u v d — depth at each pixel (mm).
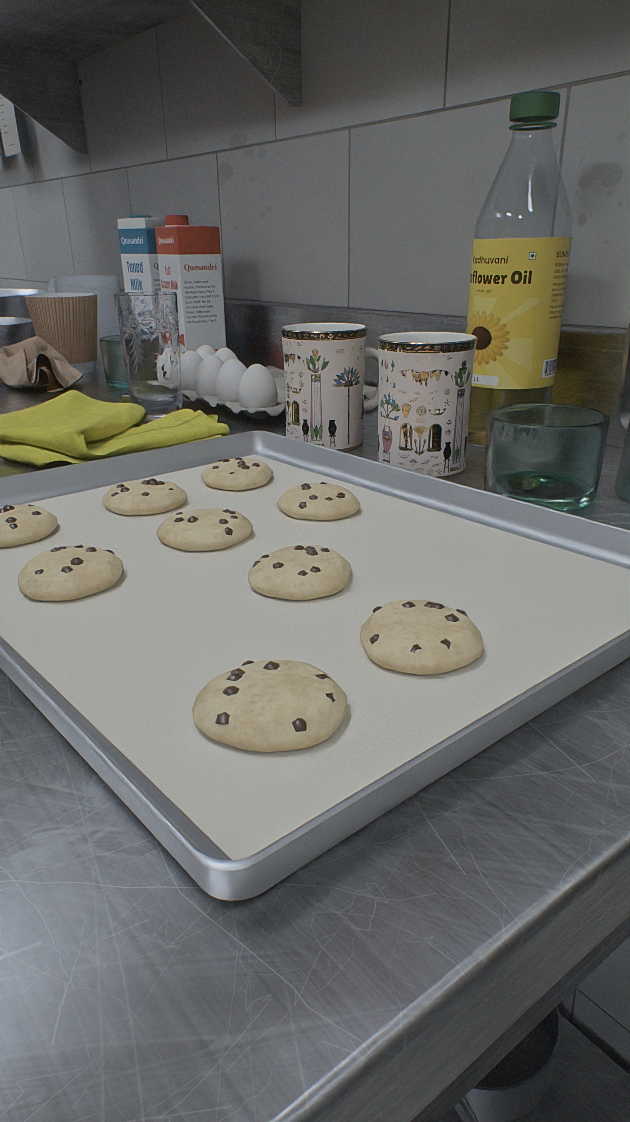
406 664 326
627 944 886
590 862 236
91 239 1516
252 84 1016
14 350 1075
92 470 598
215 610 391
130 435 725
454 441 609
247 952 207
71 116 1390
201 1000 194
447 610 359
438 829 248
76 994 196
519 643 355
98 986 198
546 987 233
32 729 303
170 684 326
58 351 1128
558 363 727
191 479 613
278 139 1003
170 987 198
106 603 401
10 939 212
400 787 246
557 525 473
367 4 836
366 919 216
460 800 261
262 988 197
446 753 258
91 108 1377
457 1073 211
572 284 726
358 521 515
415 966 202
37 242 1737
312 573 402
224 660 344
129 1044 184
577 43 669
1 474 645
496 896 223
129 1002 194
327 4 880
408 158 842
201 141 1139
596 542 454
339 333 658
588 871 233
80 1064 180
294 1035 185
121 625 377
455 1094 359
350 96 887
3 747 292
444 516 522
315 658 344
